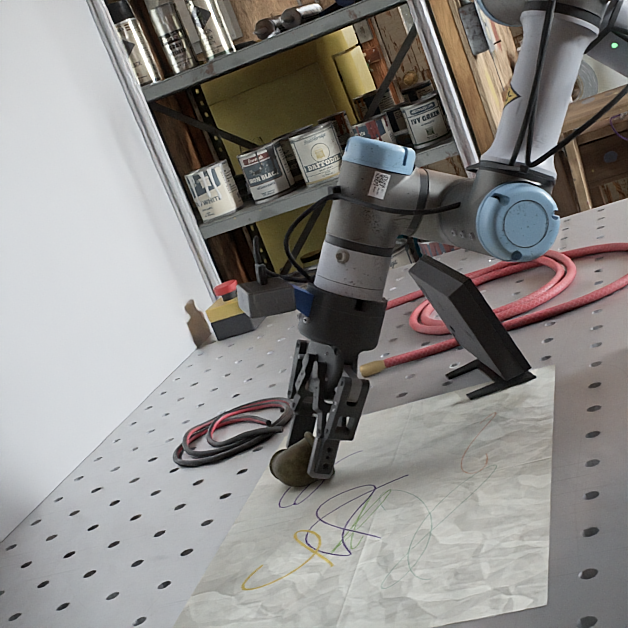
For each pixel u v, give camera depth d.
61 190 1.460
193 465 1.156
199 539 0.963
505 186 0.829
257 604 0.804
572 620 0.639
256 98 3.425
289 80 3.402
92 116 1.596
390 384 1.177
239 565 0.880
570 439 0.876
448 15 2.230
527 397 0.995
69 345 1.377
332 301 0.929
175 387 1.515
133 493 1.149
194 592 0.863
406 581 0.754
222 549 0.923
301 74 3.394
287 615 0.771
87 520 1.122
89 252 1.483
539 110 0.834
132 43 2.486
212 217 2.567
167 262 1.689
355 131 2.435
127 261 1.573
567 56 0.831
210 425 1.239
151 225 1.673
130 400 1.476
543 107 0.834
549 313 1.186
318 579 0.805
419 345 1.275
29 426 1.256
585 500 0.770
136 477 1.197
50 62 1.527
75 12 1.636
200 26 2.428
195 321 1.722
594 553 0.699
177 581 0.896
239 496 1.026
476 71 2.254
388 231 0.930
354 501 0.916
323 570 0.816
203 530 0.980
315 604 0.771
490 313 0.982
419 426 1.025
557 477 0.820
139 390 1.505
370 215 0.919
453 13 2.226
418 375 1.171
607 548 0.699
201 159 3.304
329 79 3.377
